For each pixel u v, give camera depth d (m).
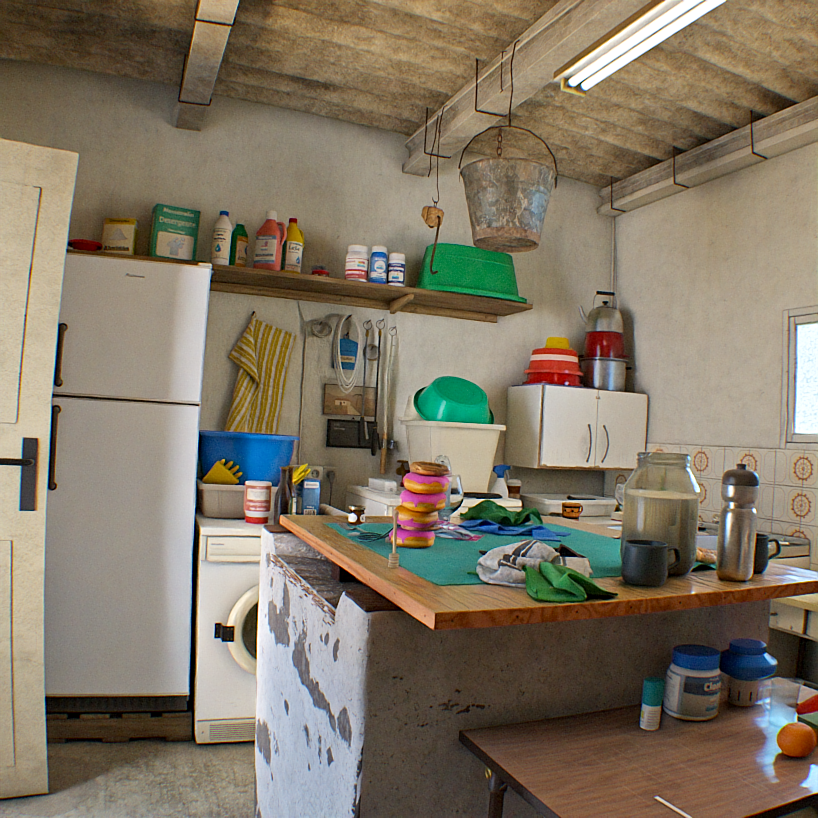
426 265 3.459
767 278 3.041
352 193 3.548
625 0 1.981
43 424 2.041
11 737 1.949
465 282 3.426
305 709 1.468
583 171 3.930
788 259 2.932
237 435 2.792
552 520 2.300
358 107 3.319
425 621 1.066
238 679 2.571
